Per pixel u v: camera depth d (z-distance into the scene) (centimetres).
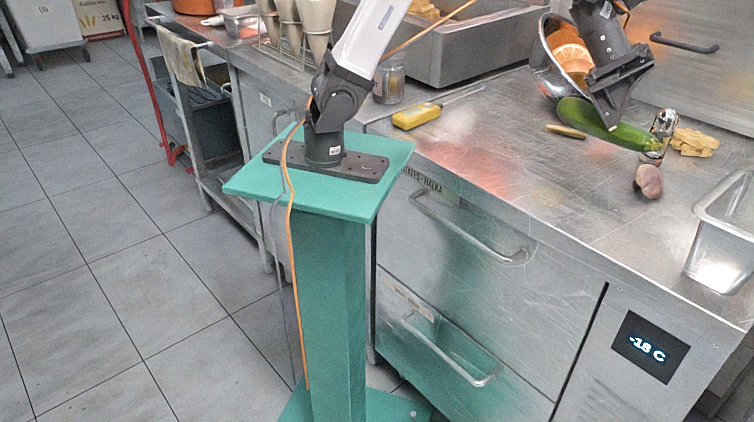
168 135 248.1
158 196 230.4
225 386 150.2
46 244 201.3
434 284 106.9
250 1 174.2
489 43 114.6
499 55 119.4
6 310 172.7
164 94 228.9
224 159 258.6
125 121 291.8
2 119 290.3
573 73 96.9
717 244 59.1
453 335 109.1
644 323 70.6
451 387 118.6
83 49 362.9
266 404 145.6
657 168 86.7
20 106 305.4
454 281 101.0
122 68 360.4
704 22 92.6
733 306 60.3
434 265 104.2
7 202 224.1
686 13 94.2
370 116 100.9
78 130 281.7
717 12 90.5
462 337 106.7
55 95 319.5
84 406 143.9
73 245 201.2
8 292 179.6
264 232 173.0
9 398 145.6
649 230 72.2
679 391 70.8
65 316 171.0
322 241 83.2
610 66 75.7
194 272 190.1
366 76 69.5
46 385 149.2
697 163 88.4
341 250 82.9
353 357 103.9
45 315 171.2
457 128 97.4
